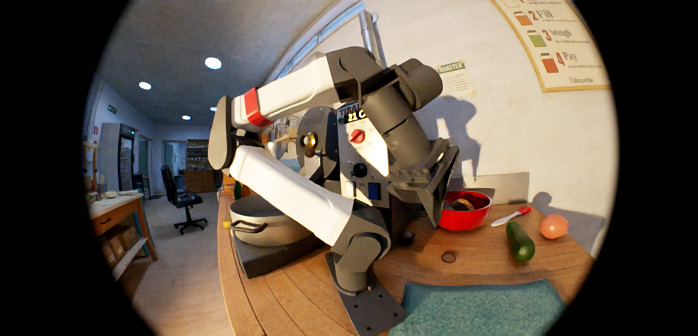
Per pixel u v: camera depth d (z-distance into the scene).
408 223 0.349
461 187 0.431
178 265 0.445
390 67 0.160
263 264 0.182
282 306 0.114
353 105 0.316
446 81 0.468
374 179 0.280
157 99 1.263
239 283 0.134
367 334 0.072
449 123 0.476
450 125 0.474
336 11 1.028
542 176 0.208
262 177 0.170
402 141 0.162
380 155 0.271
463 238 0.234
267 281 0.160
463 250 0.195
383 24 0.645
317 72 0.162
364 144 0.296
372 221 0.150
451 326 0.056
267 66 1.905
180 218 1.280
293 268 0.209
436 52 0.479
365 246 0.136
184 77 1.269
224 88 2.128
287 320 0.091
